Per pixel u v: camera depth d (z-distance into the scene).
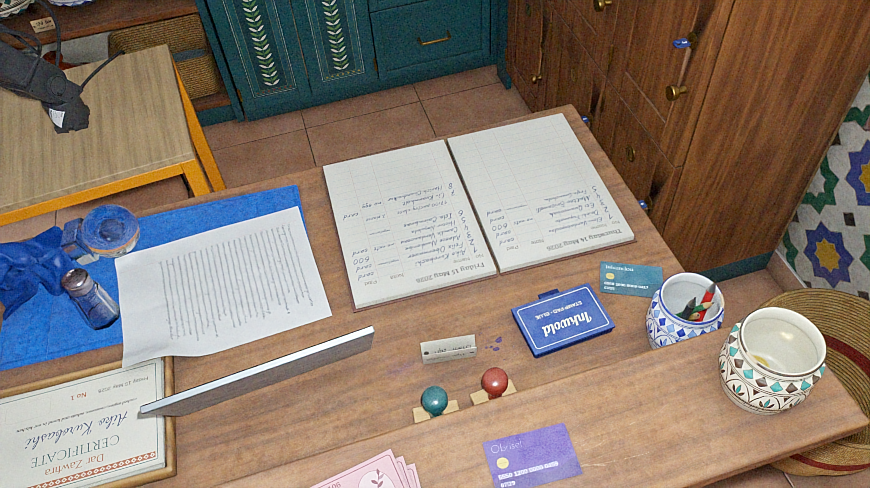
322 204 1.104
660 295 0.850
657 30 1.383
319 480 0.686
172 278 1.019
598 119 1.749
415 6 2.204
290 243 1.050
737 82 1.305
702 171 1.482
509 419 0.716
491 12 2.305
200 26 2.406
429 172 1.118
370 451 0.702
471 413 0.722
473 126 2.330
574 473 0.676
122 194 2.212
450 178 1.107
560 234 1.024
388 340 0.940
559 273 0.995
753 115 1.393
